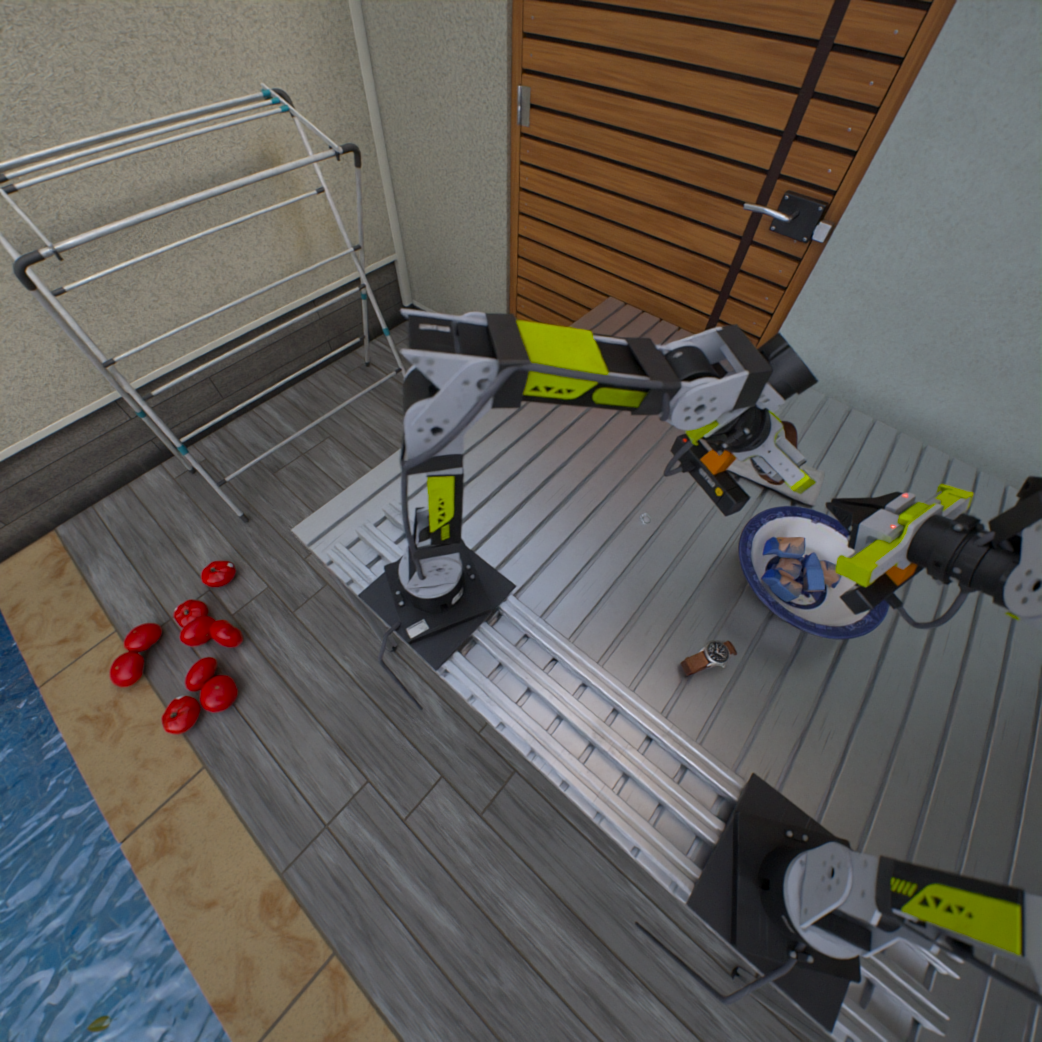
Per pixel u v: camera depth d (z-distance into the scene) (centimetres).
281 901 108.5
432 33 136.8
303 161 121.8
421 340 33.8
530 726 62.3
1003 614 75.8
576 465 93.2
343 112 162.0
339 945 104.1
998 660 71.2
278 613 151.3
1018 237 84.1
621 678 69.2
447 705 135.9
